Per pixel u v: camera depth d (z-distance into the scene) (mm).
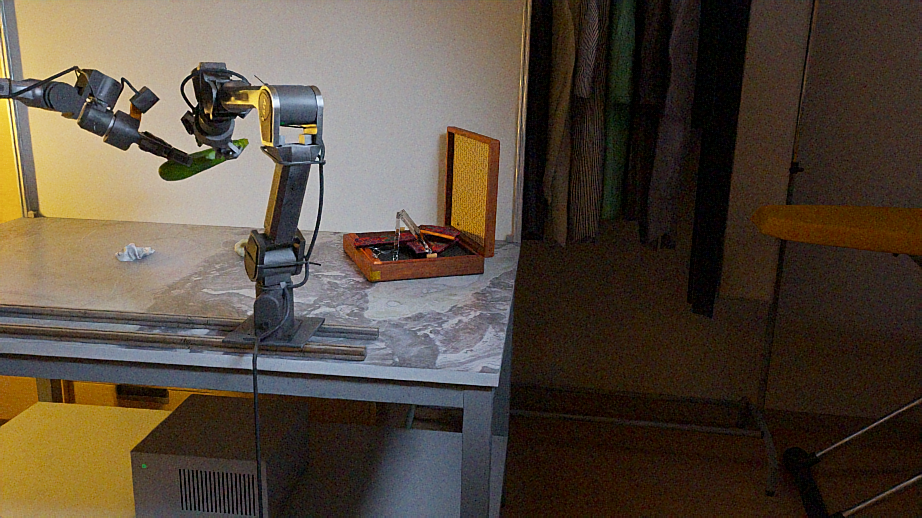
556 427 2765
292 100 1151
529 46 1968
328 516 1815
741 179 2340
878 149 2530
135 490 1773
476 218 1879
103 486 1919
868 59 2468
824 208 2215
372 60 2042
